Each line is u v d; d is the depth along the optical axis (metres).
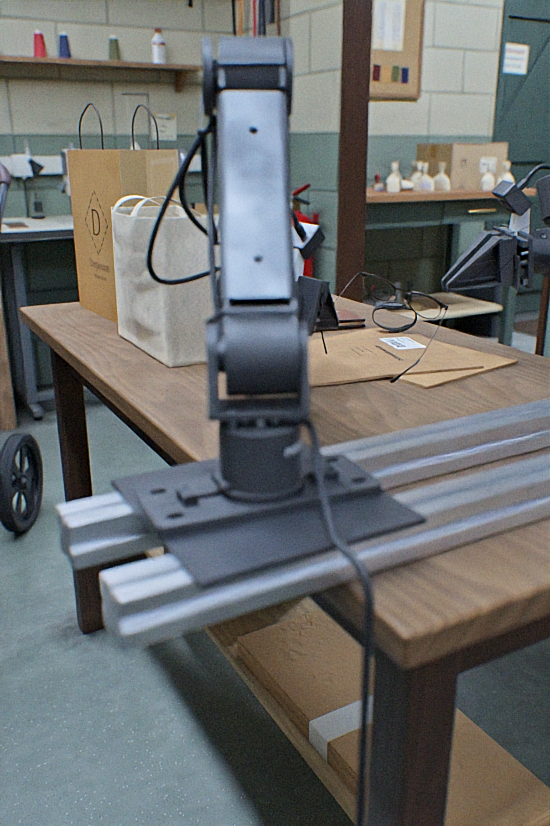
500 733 1.487
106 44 3.356
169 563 0.536
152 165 1.347
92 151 1.396
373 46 3.960
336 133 3.004
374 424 0.921
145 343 1.232
